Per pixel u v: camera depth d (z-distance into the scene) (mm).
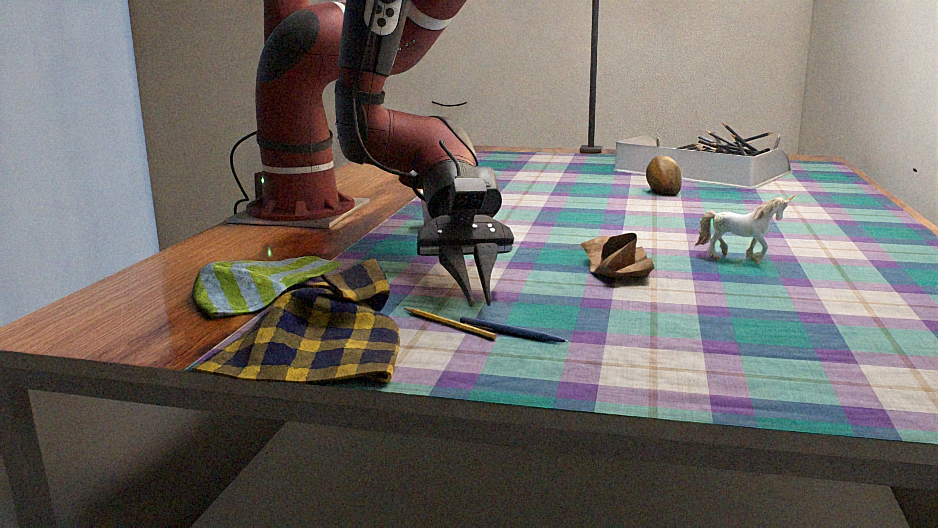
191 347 874
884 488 1385
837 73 2329
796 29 2747
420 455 1519
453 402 752
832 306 976
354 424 799
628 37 2880
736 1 2763
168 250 1255
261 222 1406
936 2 1549
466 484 1421
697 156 1727
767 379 779
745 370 800
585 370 806
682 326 919
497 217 1440
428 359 836
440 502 1368
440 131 1106
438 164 1067
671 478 1431
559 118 3023
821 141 2497
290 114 1360
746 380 778
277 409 815
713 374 793
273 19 1354
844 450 677
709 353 843
